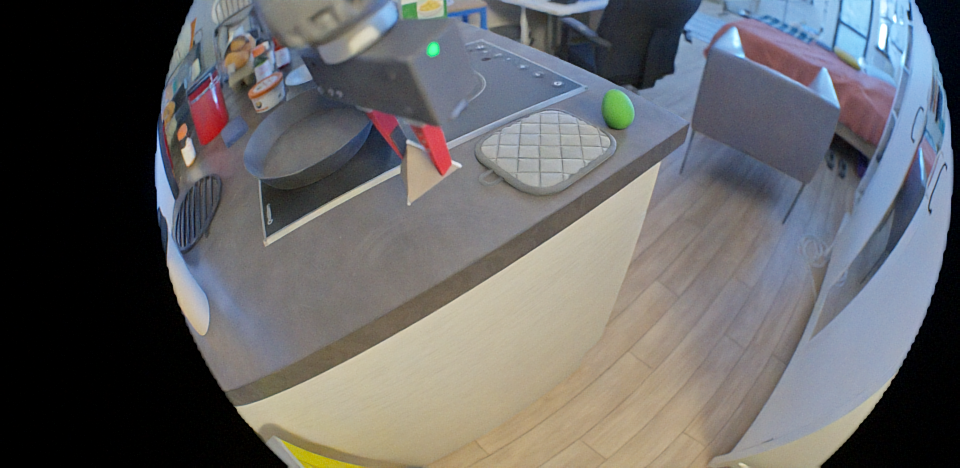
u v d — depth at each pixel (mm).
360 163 384
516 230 329
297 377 193
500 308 421
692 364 1021
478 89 528
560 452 781
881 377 201
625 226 571
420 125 208
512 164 384
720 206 1642
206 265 221
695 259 1393
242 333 182
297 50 786
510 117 469
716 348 1061
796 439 358
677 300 1240
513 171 377
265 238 276
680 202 1659
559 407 915
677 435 803
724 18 5118
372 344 252
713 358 1029
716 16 5121
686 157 1741
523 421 868
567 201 361
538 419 877
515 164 384
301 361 192
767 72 1244
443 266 292
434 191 363
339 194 342
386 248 300
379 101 188
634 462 737
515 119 474
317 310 235
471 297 362
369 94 187
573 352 832
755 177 1830
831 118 1117
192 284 151
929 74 373
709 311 1191
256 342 183
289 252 276
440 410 483
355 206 337
